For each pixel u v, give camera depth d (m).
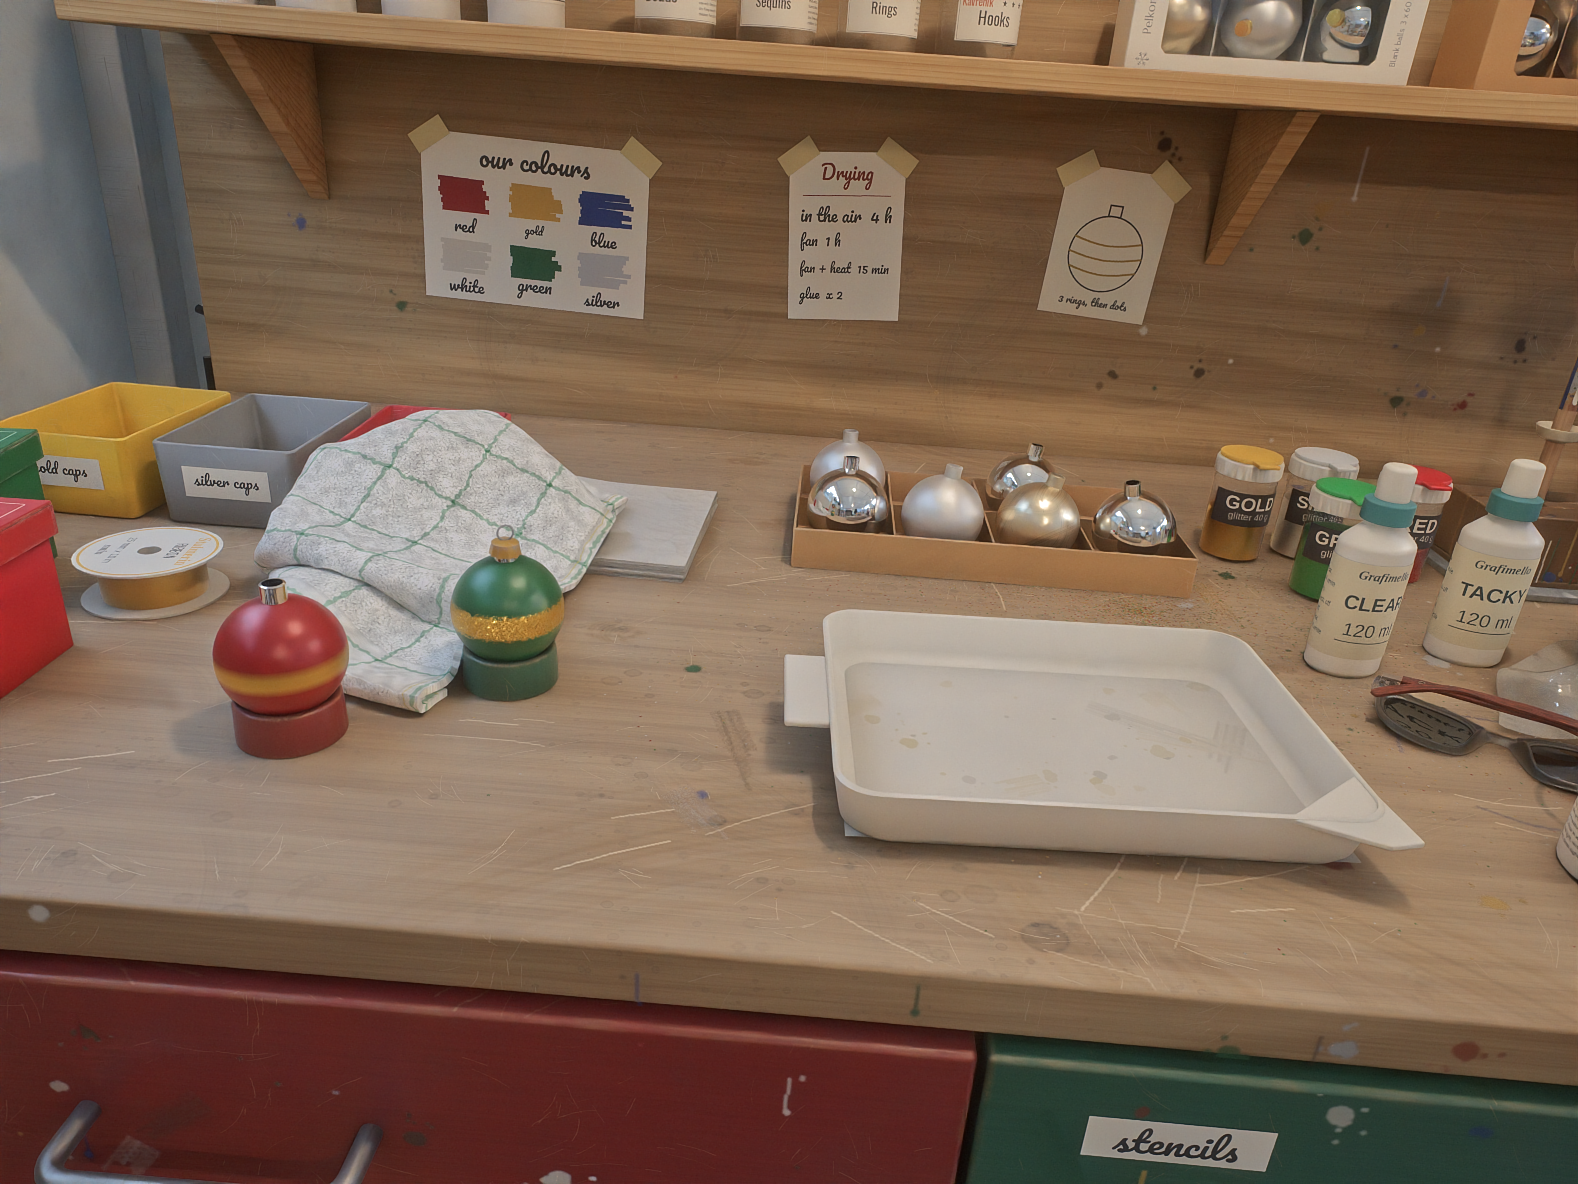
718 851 0.482
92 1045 0.450
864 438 1.089
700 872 0.468
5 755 0.513
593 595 0.715
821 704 0.543
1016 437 1.081
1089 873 0.485
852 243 1.012
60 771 0.505
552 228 1.020
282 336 1.076
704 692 0.609
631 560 0.743
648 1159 0.462
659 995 0.435
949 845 0.496
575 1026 0.433
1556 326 1.013
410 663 0.607
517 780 0.521
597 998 0.445
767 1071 0.438
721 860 0.476
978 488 0.903
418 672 0.595
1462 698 0.616
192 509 0.775
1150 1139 0.442
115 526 0.767
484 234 1.025
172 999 0.437
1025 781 0.540
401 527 0.702
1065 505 0.774
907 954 0.431
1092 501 0.903
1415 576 0.824
